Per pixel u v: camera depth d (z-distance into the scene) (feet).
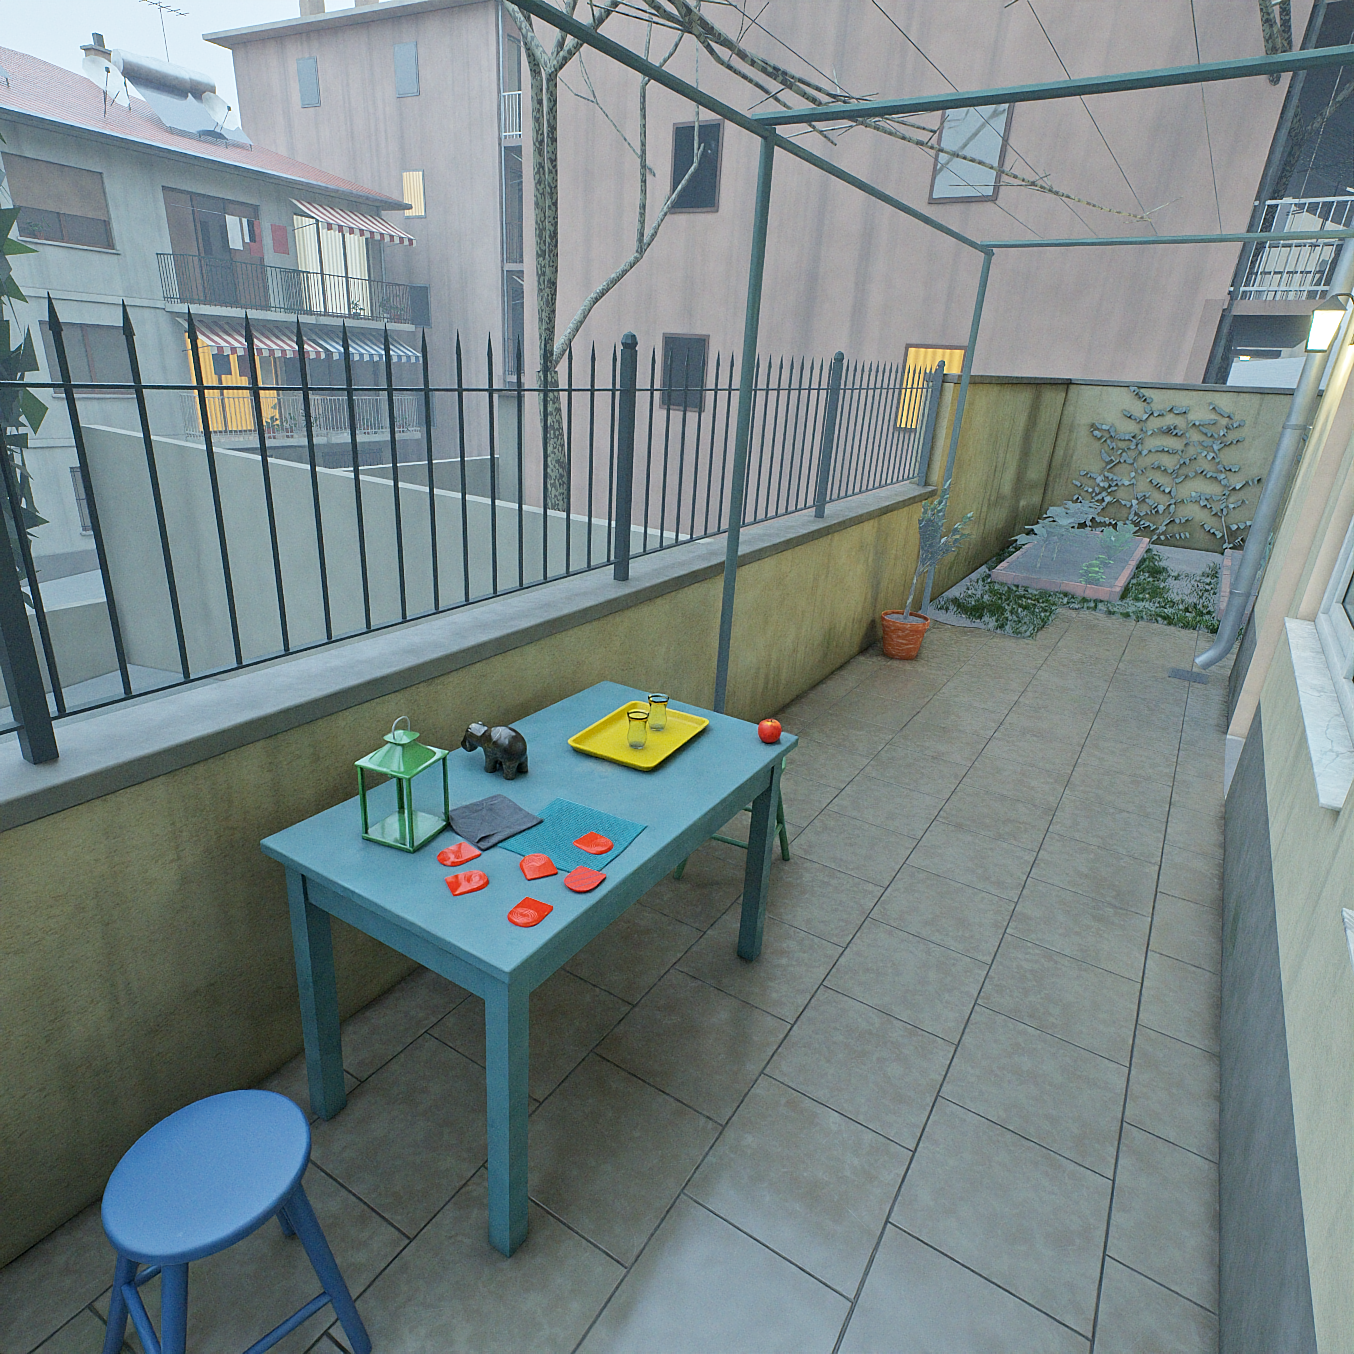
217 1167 4.592
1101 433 31.500
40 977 5.245
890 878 10.072
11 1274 5.492
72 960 5.379
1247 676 14.490
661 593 10.239
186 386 5.398
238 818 6.113
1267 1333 4.650
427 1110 6.706
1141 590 24.136
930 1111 6.980
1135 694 16.493
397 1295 5.445
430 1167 6.259
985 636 19.543
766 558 12.739
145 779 5.411
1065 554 27.865
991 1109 7.042
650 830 6.146
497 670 8.110
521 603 8.942
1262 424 29.009
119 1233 4.246
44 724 5.158
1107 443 31.486
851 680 16.310
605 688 8.677
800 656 14.942
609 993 8.003
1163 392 30.189
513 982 4.931
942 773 12.774
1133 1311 5.649
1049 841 11.104
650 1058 7.306
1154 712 15.657
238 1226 4.296
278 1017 6.870
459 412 7.379
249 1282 5.484
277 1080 6.905
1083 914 9.650
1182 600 23.756
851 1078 7.240
